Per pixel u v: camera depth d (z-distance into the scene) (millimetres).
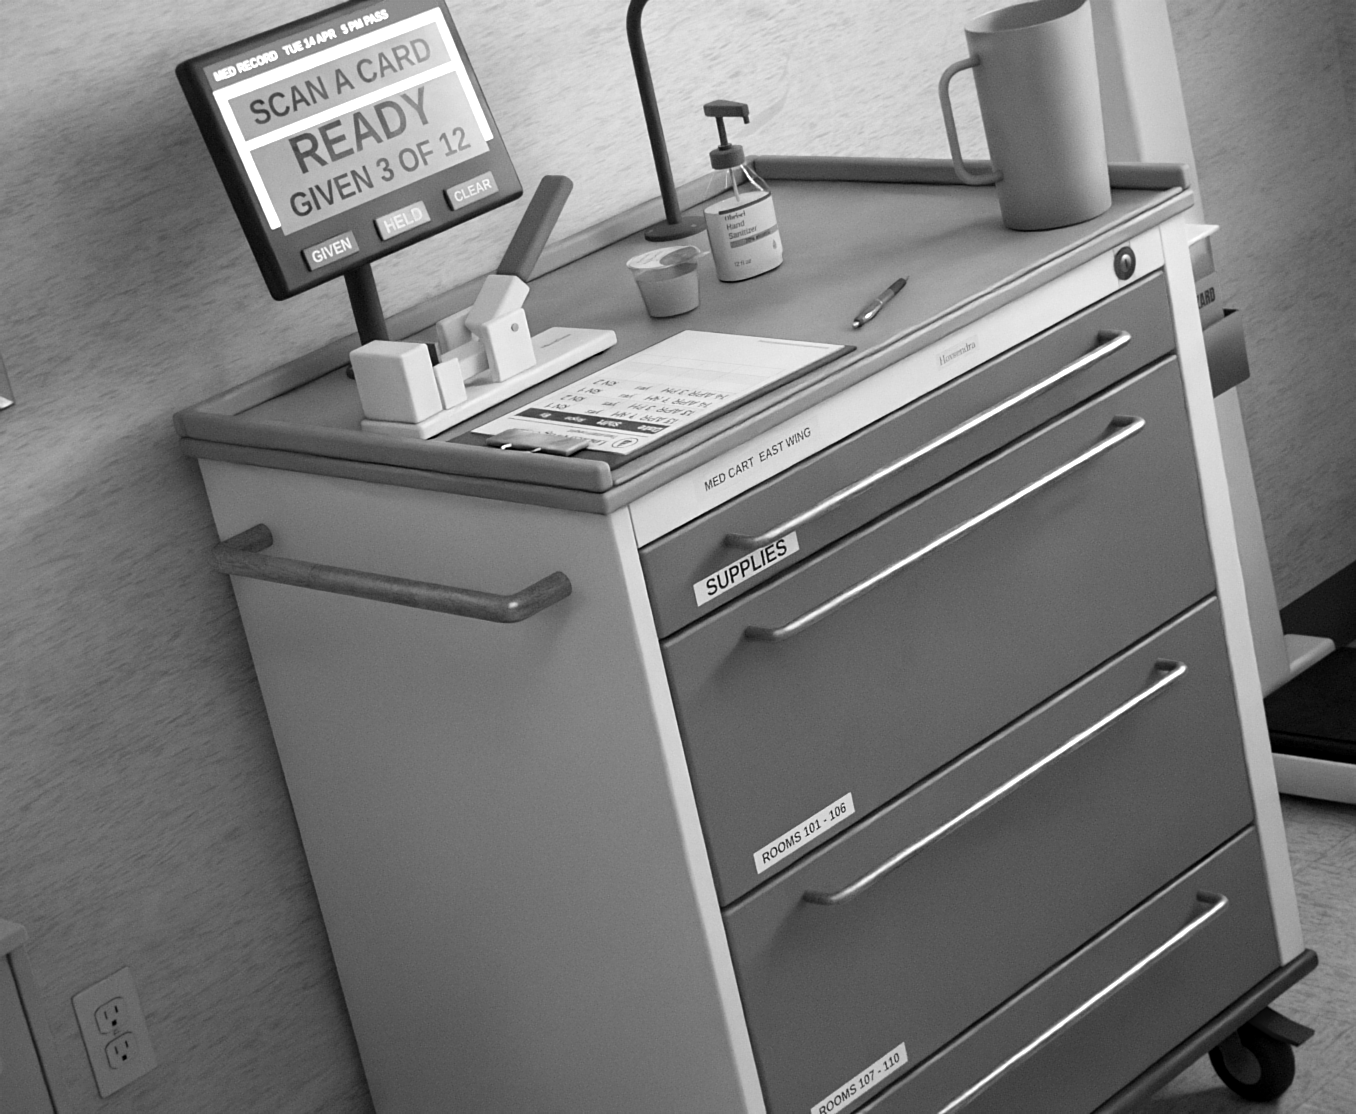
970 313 3033
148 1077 3287
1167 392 3260
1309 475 4524
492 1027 3197
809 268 3260
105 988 3233
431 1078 3314
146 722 3240
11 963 2668
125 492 3194
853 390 2951
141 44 3155
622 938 2984
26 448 3113
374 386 2999
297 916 3395
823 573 2949
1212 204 4314
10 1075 2678
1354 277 4546
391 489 2969
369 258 3112
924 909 3091
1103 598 3226
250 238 3052
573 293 3362
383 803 3181
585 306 3306
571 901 3019
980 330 3060
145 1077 3285
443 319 3081
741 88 3707
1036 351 3118
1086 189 3194
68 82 3104
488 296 3079
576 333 3152
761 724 2914
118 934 3244
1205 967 3401
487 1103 3257
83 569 3171
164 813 3266
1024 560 3138
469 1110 3286
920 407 3014
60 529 3148
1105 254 3172
